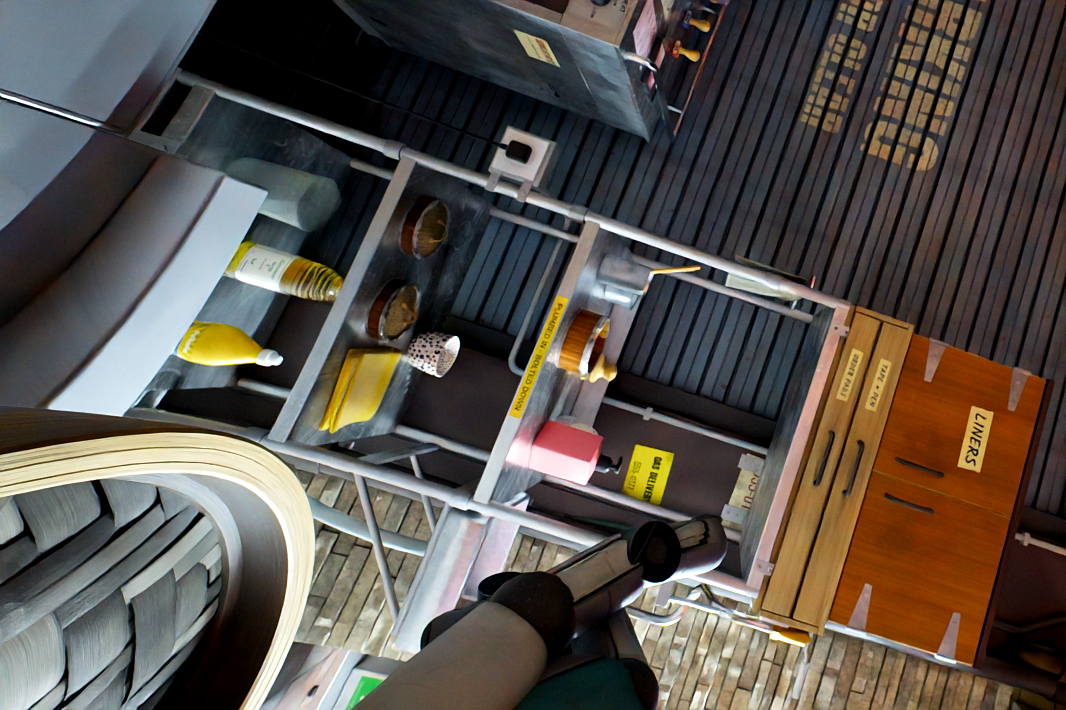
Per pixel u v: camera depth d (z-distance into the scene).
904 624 1.350
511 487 1.405
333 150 1.663
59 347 0.475
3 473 0.242
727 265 1.394
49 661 0.321
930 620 1.357
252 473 0.330
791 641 1.324
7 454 0.239
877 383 1.402
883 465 1.389
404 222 1.371
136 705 0.384
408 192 1.359
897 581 1.360
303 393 1.264
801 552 1.336
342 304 1.294
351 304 1.298
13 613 0.299
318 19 1.765
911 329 1.427
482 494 1.278
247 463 0.323
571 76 1.566
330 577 1.642
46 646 0.316
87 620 0.325
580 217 1.369
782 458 1.422
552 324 1.336
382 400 1.548
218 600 0.399
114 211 0.489
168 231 0.490
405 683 0.144
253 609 0.409
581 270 1.358
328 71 1.855
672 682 1.697
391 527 1.673
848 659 1.763
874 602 1.349
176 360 1.465
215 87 1.322
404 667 0.150
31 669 0.316
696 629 1.727
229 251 0.526
